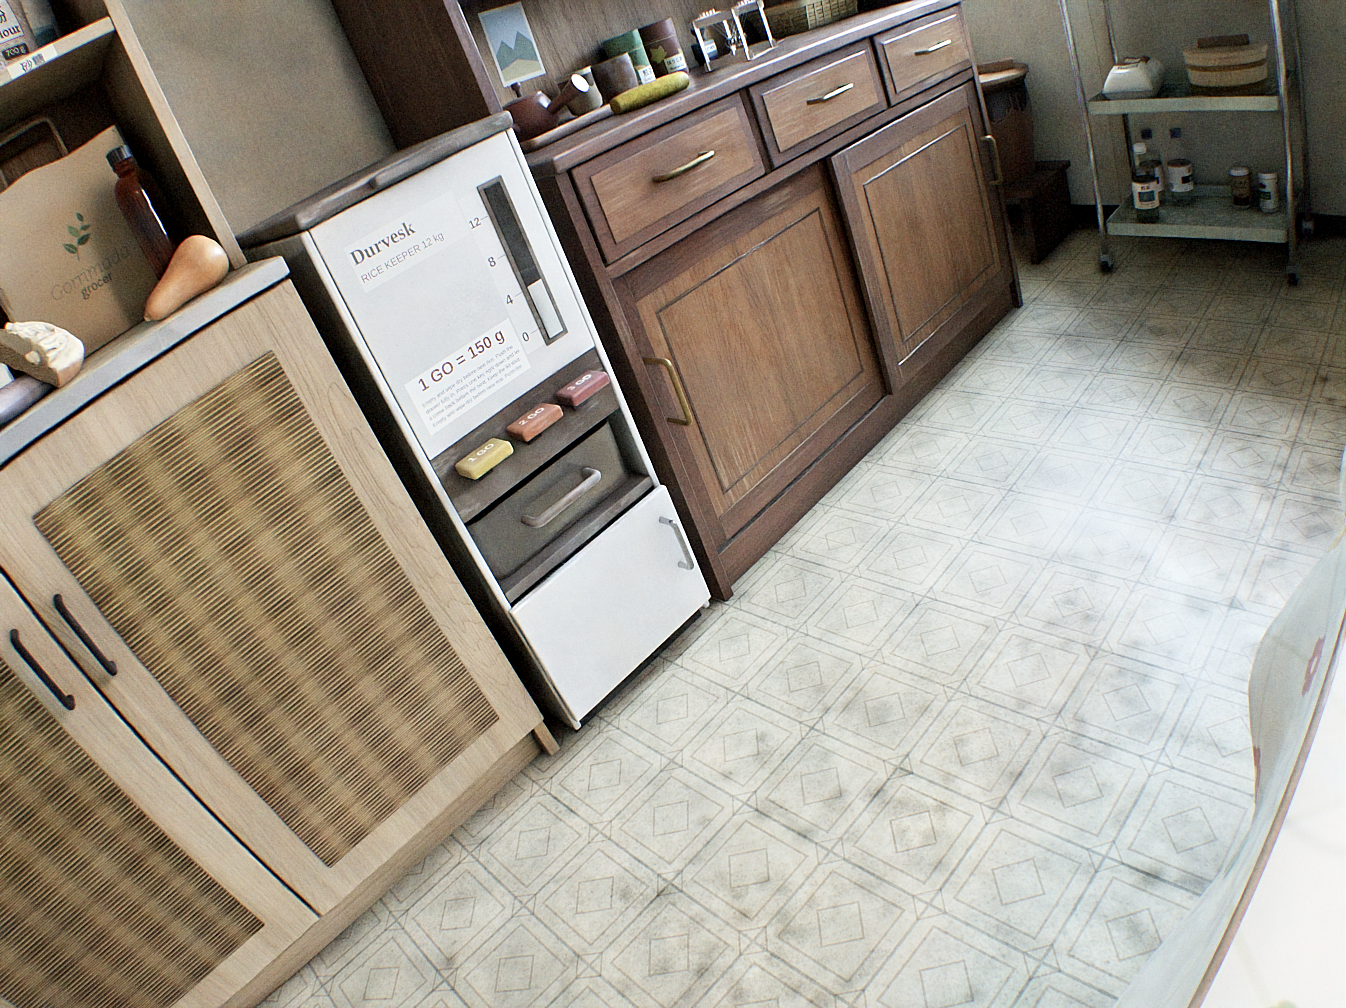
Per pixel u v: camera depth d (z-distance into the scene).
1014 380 1.763
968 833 0.963
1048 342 1.846
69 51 0.769
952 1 1.591
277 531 0.941
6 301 0.876
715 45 1.732
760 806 1.111
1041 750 1.018
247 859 0.981
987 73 2.090
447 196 0.988
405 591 1.072
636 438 1.271
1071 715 1.042
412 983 1.036
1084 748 0.993
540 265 1.099
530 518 1.175
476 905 1.120
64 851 0.812
